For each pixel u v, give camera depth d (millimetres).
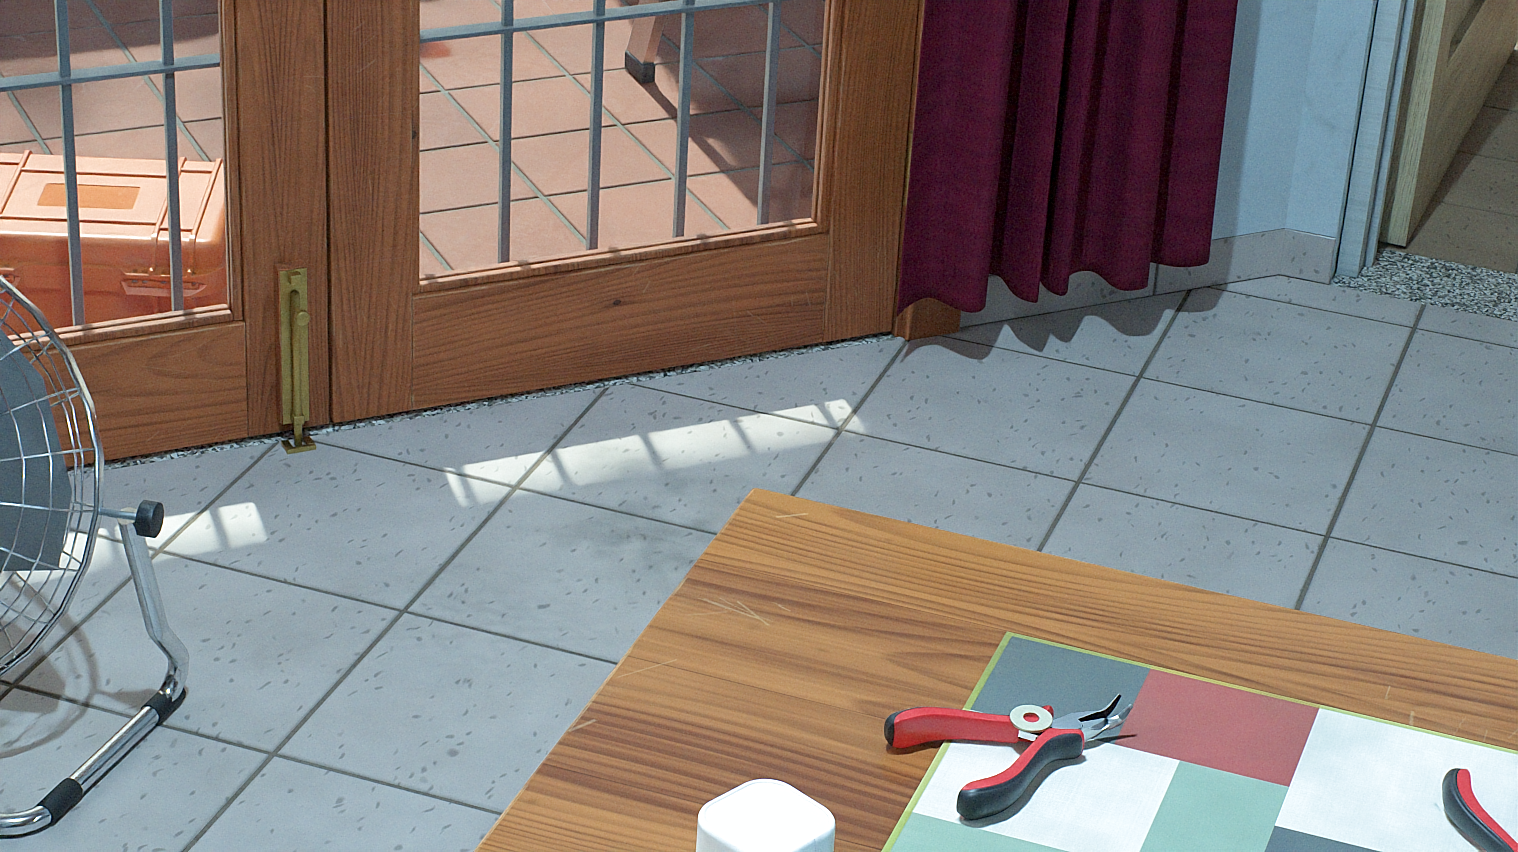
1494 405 3990
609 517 3625
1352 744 1632
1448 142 4568
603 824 1539
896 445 3814
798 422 3852
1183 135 3978
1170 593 1760
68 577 3448
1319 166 4211
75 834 3038
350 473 3683
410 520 3595
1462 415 3961
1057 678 1673
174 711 3231
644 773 1579
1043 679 1671
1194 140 3975
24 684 3260
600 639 3394
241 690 3271
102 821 3059
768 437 3814
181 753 3166
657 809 1553
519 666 3339
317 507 3610
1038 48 3817
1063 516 3683
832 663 1678
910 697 1653
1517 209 4536
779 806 1507
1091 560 3597
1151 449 3839
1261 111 4156
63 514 3016
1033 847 1537
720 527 3618
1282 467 3816
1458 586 3589
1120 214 3961
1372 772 1610
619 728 1613
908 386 3951
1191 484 3767
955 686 1665
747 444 3796
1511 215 4520
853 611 1726
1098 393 3962
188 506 3597
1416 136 4307
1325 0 4108
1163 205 4035
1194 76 3935
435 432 3781
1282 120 4178
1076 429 3874
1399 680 1693
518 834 1529
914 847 1532
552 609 3443
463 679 3311
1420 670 1703
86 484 3628
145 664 3305
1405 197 4351
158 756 3159
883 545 1790
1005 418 3890
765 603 1728
